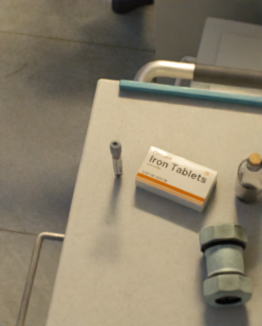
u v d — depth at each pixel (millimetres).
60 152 2333
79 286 1138
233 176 1200
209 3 1985
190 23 2066
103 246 1162
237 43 1839
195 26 2072
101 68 2448
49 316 1122
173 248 1156
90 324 1114
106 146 1230
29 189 2287
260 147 1218
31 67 2461
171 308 1119
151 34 2493
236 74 1340
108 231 1171
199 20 2049
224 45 1838
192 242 1158
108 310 1121
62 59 2468
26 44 2497
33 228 2236
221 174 1202
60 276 1145
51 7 2553
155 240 1162
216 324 1106
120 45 2481
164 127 1240
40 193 2280
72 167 2311
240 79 1339
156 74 1361
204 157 1215
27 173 2309
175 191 1167
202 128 1236
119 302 1125
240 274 1085
